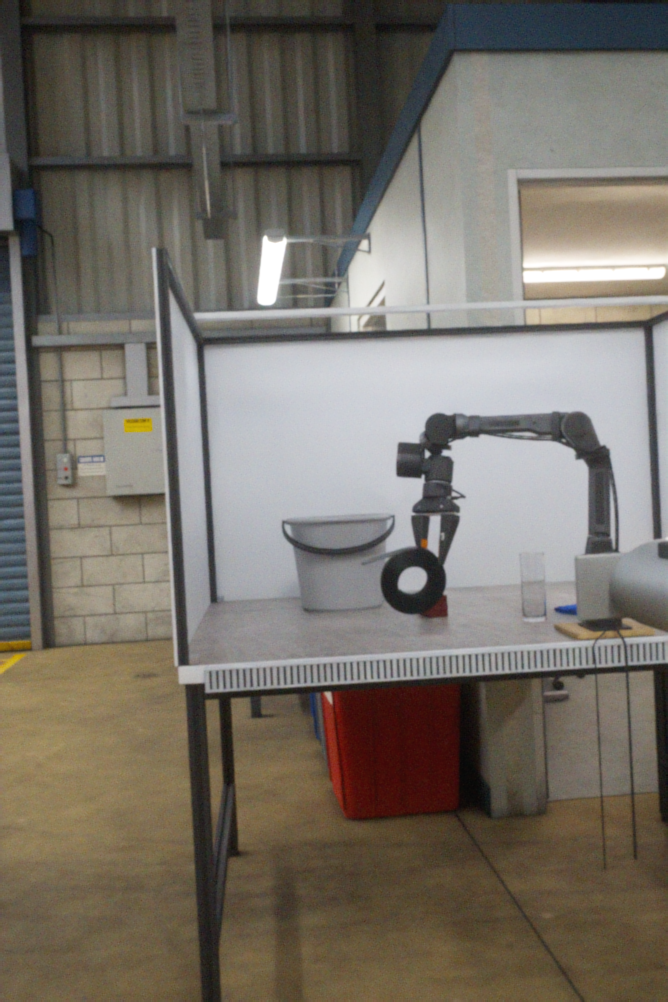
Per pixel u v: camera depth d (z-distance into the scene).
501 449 2.978
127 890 2.680
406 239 4.044
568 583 2.935
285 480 2.931
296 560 2.579
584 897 2.488
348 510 2.946
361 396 2.944
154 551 7.335
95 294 7.456
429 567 1.998
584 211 5.144
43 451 7.243
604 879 2.593
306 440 2.934
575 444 1.953
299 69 7.592
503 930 2.329
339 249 7.649
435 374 2.959
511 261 3.094
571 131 3.108
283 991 2.097
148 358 7.311
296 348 2.928
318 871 2.746
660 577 1.062
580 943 2.245
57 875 2.813
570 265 6.442
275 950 2.286
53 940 2.397
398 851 2.865
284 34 7.593
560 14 3.079
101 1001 2.093
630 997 2.002
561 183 3.142
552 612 2.321
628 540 3.011
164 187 7.515
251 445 2.922
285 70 7.598
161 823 3.217
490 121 3.081
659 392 2.961
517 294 3.097
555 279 6.477
